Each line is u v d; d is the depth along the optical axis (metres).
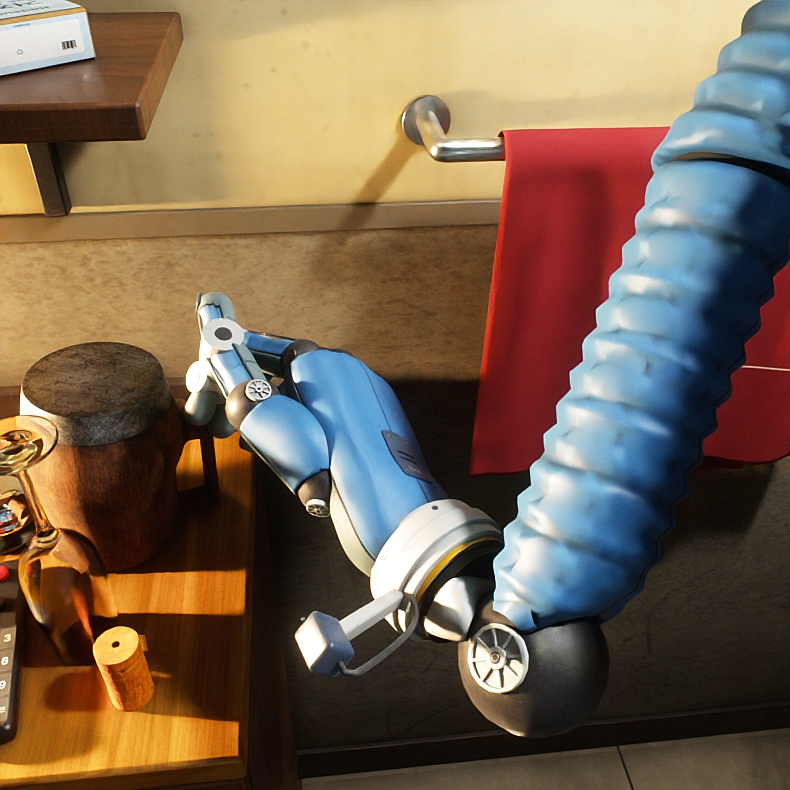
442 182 0.712
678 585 1.153
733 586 1.170
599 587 0.382
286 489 0.936
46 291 0.734
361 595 1.083
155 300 0.753
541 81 0.664
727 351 0.384
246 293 0.759
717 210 0.379
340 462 0.476
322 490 0.479
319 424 0.491
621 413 0.384
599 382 0.394
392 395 0.562
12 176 0.665
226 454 0.801
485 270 0.773
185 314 0.766
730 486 1.023
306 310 0.779
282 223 0.712
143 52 0.502
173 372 0.809
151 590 0.664
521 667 0.382
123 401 0.591
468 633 0.413
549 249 0.668
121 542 0.655
